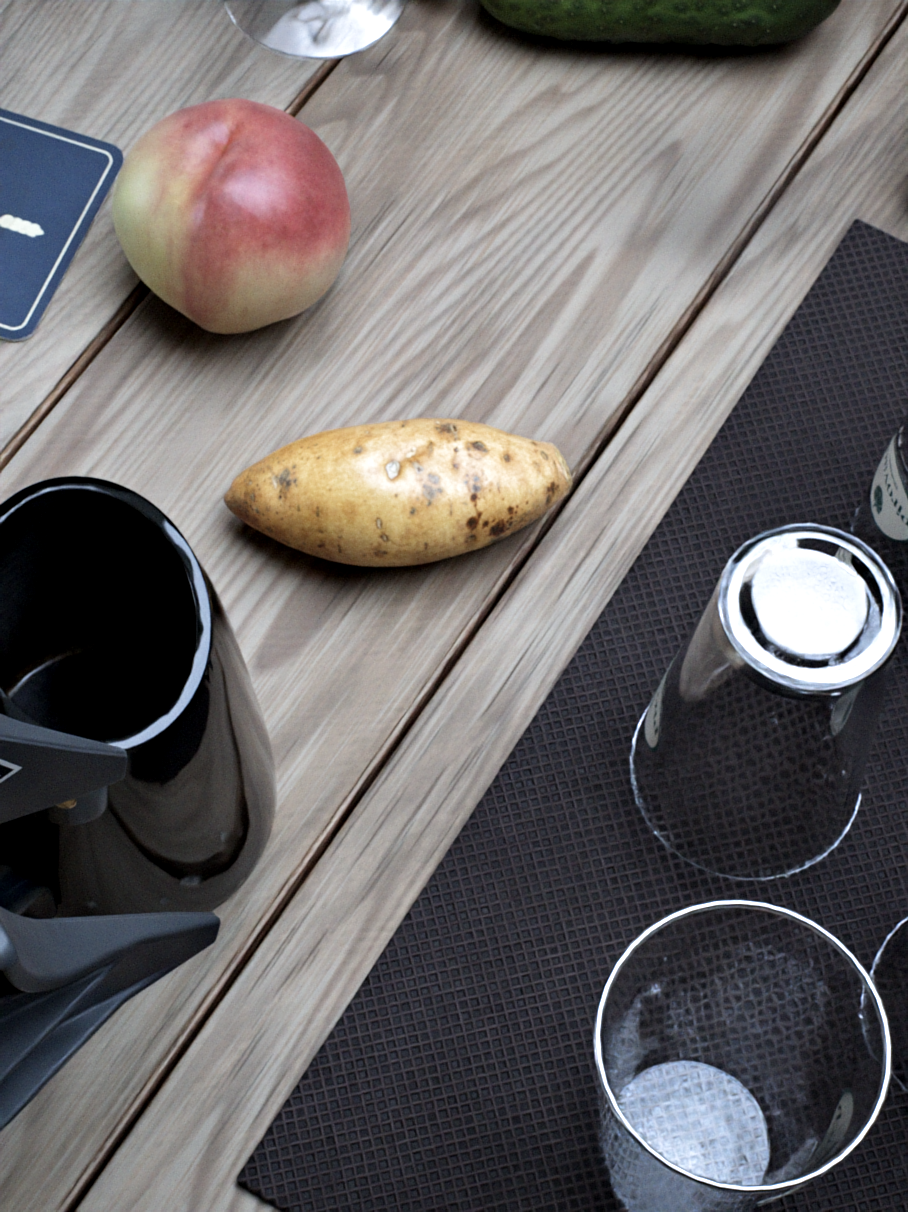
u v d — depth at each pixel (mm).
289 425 811
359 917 733
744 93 879
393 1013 715
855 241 845
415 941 725
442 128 868
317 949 728
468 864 737
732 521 793
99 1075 709
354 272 839
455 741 760
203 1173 697
